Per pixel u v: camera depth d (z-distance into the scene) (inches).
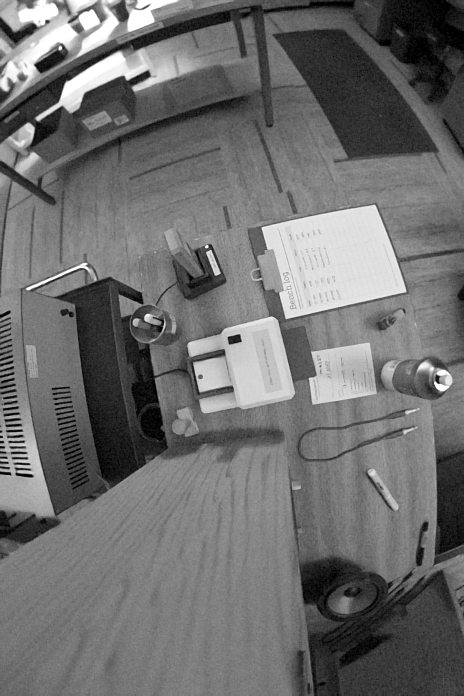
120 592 5.53
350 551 19.90
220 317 23.74
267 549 7.07
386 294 21.09
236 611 4.65
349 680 14.00
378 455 20.38
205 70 50.32
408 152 48.55
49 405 17.98
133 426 21.91
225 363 21.32
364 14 44.21
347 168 51.16
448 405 44.07
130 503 12.08
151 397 35.63
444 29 26.67
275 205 53.47
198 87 49.99
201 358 21.27
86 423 21.66
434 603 15.02
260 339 19.23
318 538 20.62
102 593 5.43
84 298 23.86
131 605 5.01
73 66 28.21
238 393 19.25
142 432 35.11
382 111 50.14
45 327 19.14
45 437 16.77
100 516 10.69
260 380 19.03
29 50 32.48
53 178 66.87
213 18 29.68
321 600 17.12
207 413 23.33
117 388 22.52
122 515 10.74
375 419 20.43
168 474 16.12
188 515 10.26
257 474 13.75
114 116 49.25
